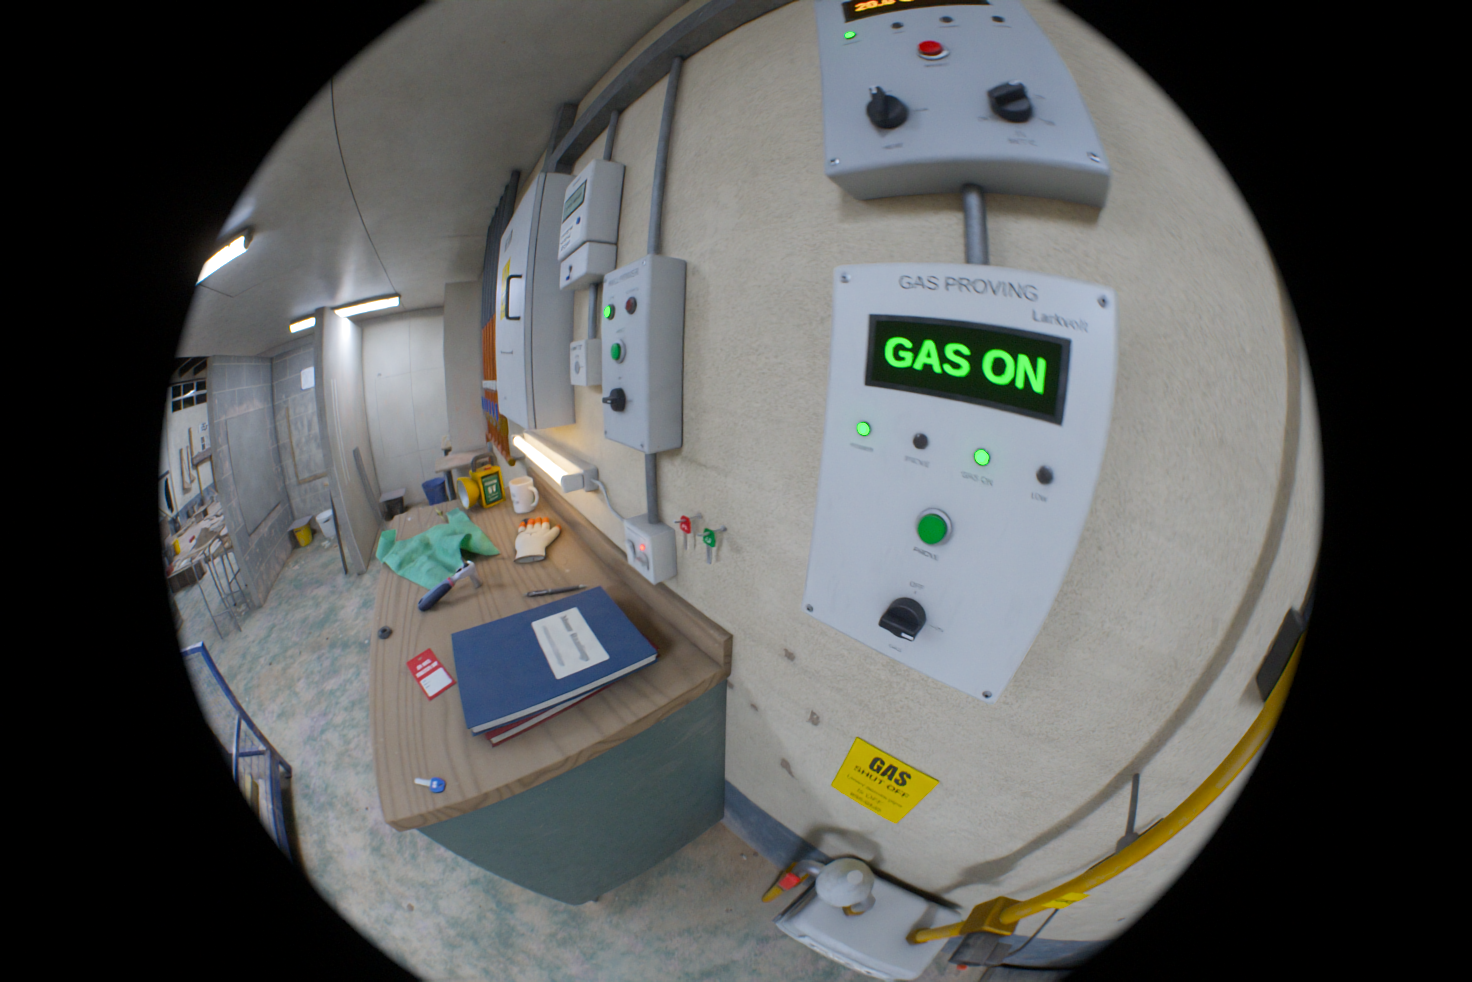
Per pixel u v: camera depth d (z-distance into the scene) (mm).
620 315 436
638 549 567
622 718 411
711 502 479
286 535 1503
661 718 448
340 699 763
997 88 71
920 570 232
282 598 1040
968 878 252
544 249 589
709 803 703
